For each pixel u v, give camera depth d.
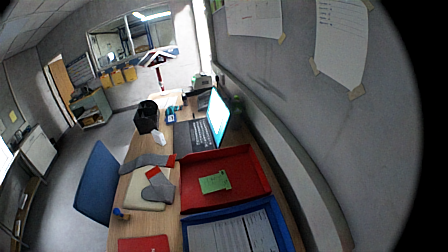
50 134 2.236
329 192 0.231
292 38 0.282
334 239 0.150
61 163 1.919
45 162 1.681
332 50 0.164
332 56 0.172
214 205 0.439
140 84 2.694
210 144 0.726
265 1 0.304
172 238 0.413
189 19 1.985
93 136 2.429
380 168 0.086
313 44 0.216
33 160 1.366
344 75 0.158
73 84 2.297
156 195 0.552
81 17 1.465
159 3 1.734
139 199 0.548
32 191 1.122
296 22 0.234
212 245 0.376
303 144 0.360
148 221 0.469
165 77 2.676
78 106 2.277
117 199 0.553
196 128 0.847
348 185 0.176
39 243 0.647
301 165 0.320
